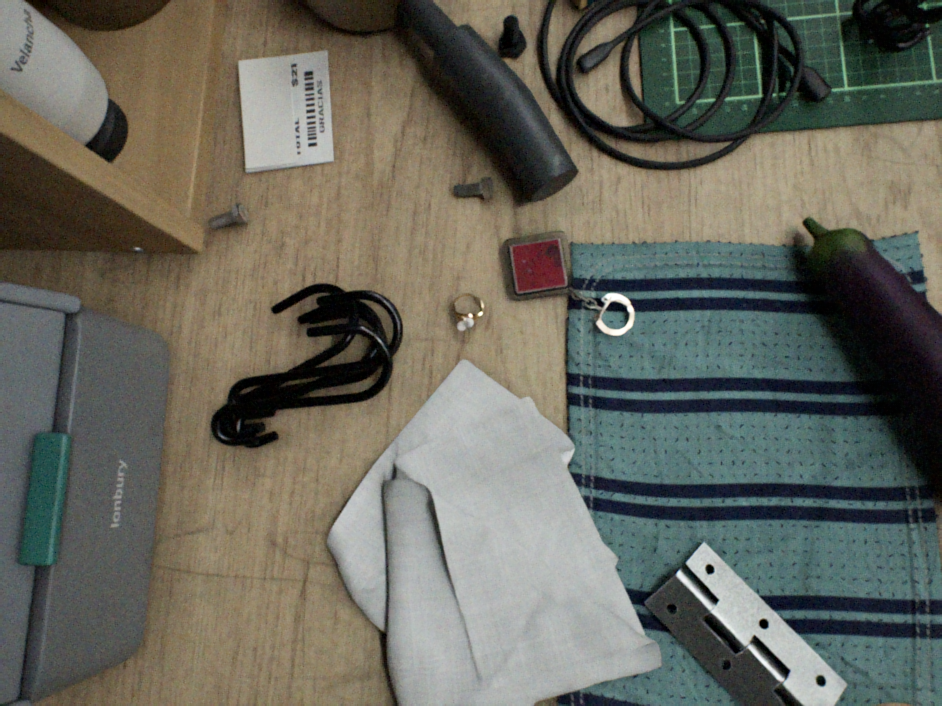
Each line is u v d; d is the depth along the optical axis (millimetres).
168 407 441
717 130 430
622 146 438
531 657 375
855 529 384
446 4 467
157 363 420
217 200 461
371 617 399
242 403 407
